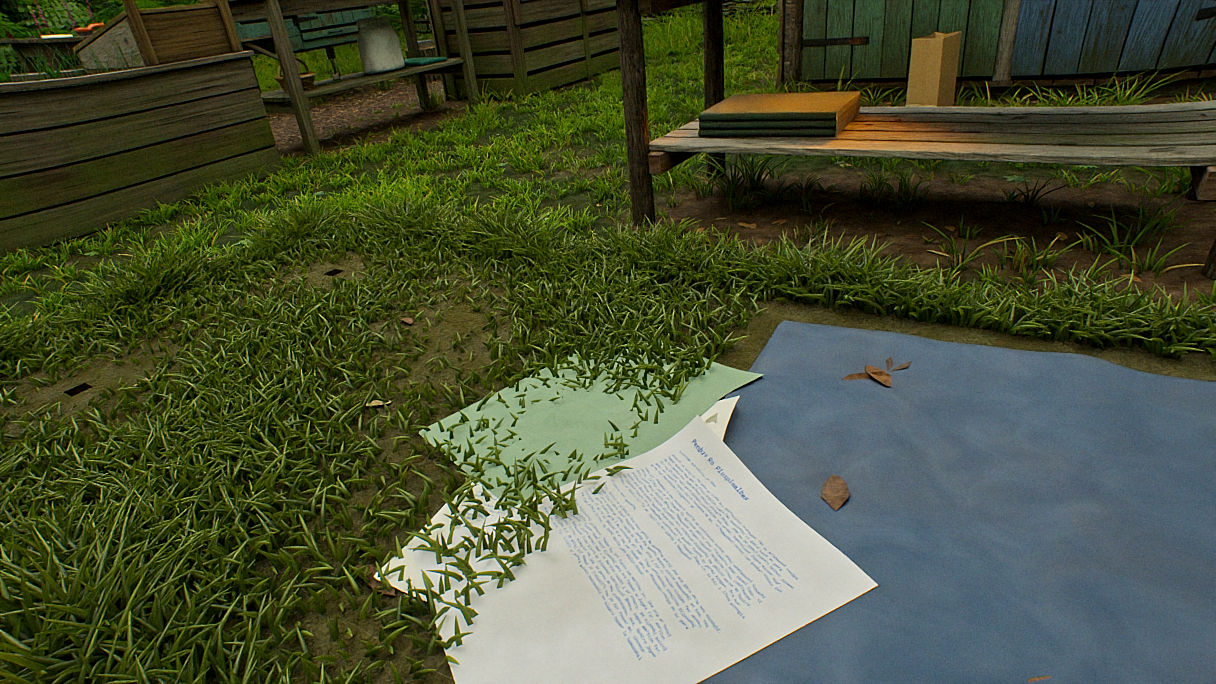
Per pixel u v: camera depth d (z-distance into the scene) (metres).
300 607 0.507
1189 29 2.890
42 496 0.645
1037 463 0.564
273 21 3.637
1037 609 0.444
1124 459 0.553
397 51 4.524
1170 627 0.428
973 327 0.777
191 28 3.223
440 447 0.673
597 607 0.481
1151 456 0.559
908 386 0.687
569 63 5.697
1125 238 1.675
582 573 0.510
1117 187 2.137
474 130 4.023
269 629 0.502
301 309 0.996
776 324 0.834
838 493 0.560
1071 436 0.584
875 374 0.706
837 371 0.725
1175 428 0.589
